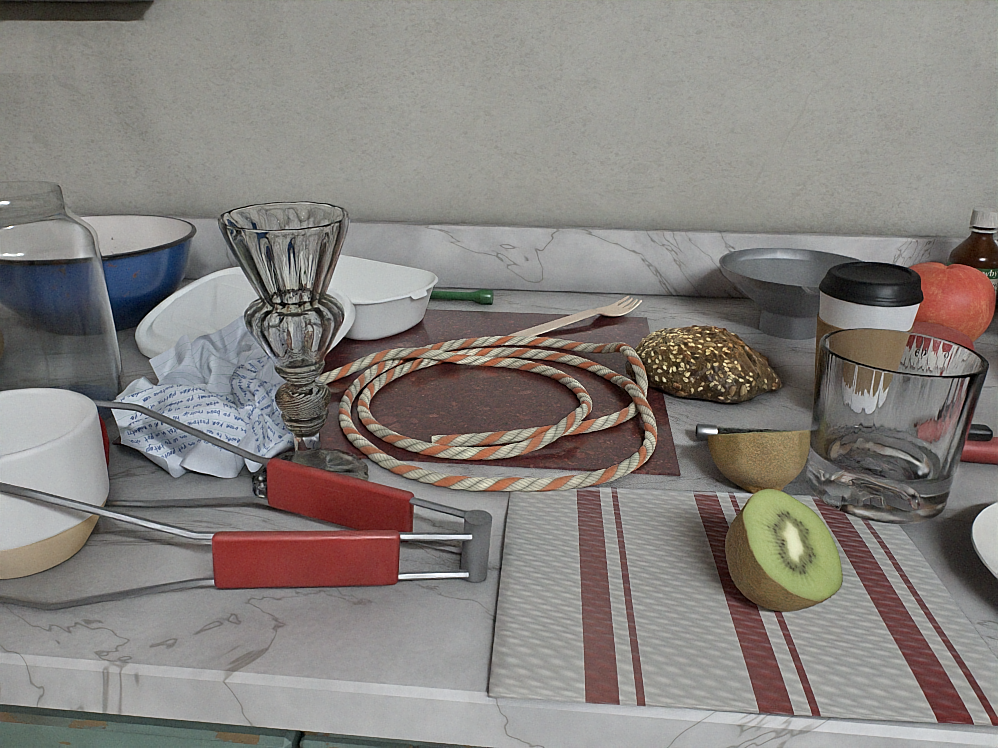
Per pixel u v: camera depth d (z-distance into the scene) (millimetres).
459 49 815
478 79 824
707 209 849
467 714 336
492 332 750
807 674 342
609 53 802
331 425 564
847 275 553
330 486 425
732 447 470
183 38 839
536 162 849
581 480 482
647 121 822
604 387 630
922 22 763
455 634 367
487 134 843
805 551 372
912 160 810
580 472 508
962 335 604
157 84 859
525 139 841
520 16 798
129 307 723
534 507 465
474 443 532
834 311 547
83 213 917
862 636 363
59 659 352
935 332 604
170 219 827
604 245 854
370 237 878
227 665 348
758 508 380
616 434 554
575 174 849
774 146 818
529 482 478
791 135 813
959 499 480
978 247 750
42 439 446
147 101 867
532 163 850
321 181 880
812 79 792
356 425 564
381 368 648
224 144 876
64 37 851
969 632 365
